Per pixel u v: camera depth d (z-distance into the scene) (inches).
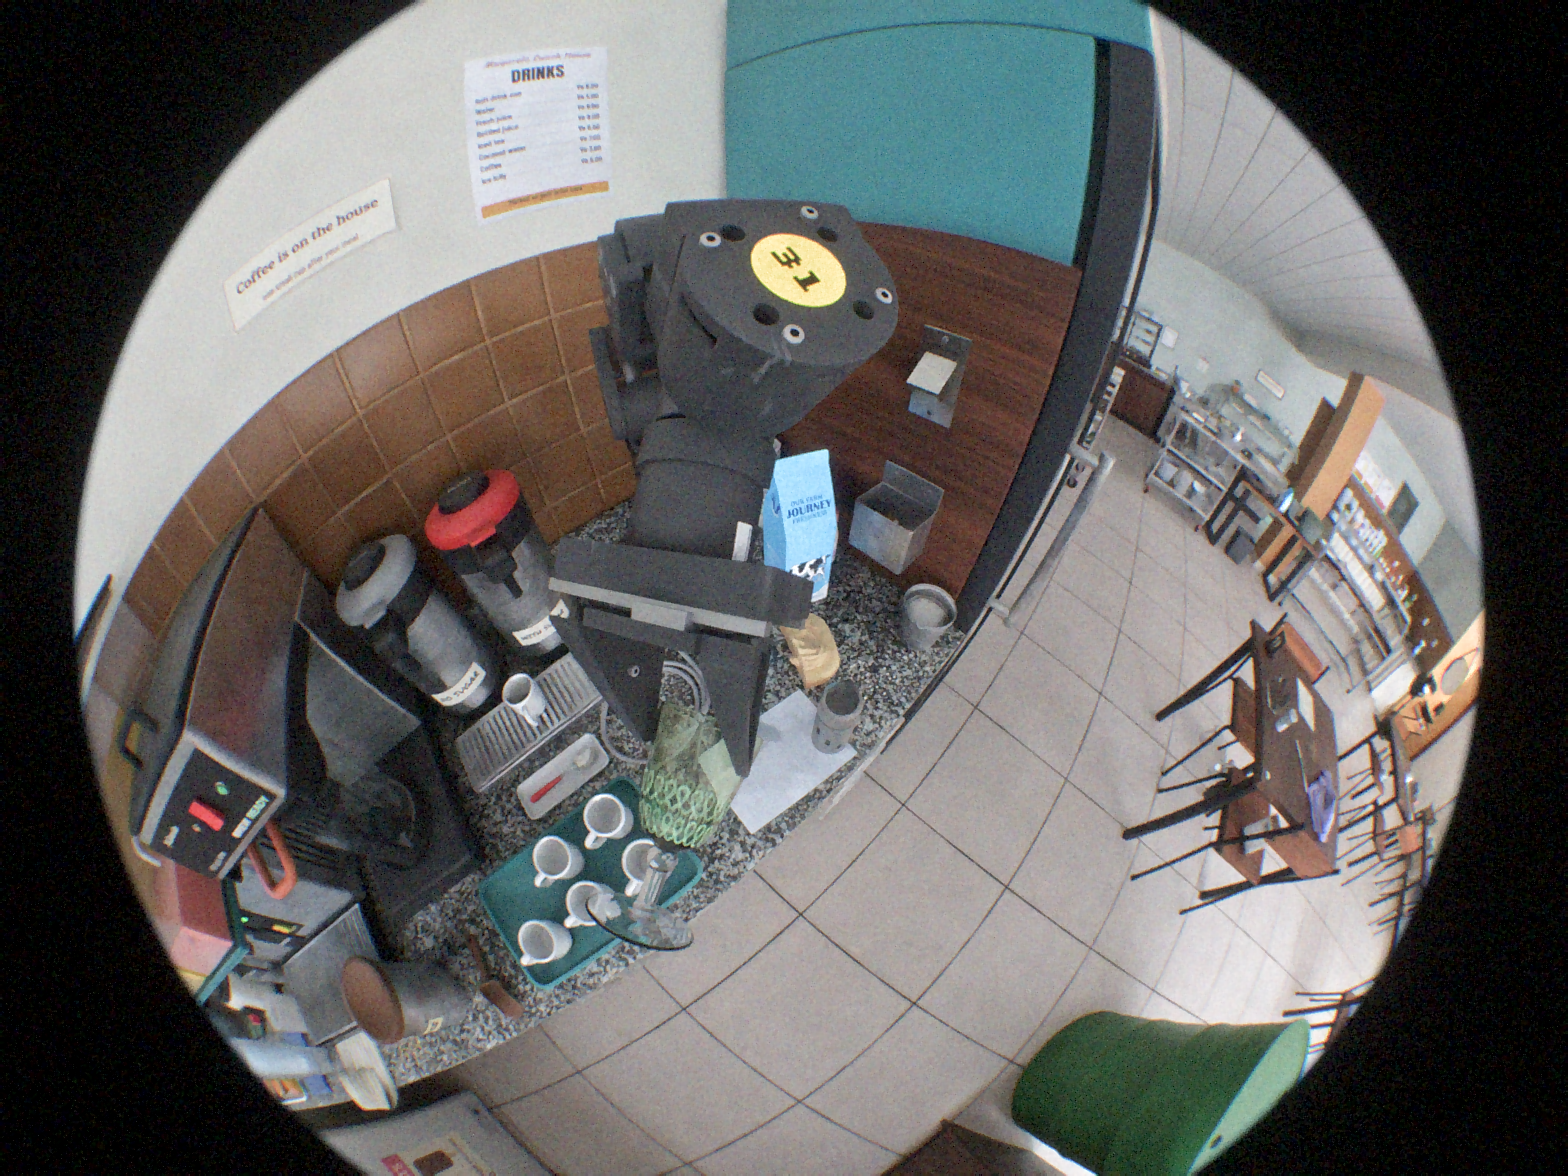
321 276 5.35
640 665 7.86
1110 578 77.52
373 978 5.66
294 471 9.54
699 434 5.53
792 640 22.16
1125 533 89.31
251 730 4.30
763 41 6.34
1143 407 137.85
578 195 12.58
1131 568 80.14
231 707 3.67
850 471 24.83
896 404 19.34
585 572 5.88
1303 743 19.31
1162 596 74.26
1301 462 89.69
